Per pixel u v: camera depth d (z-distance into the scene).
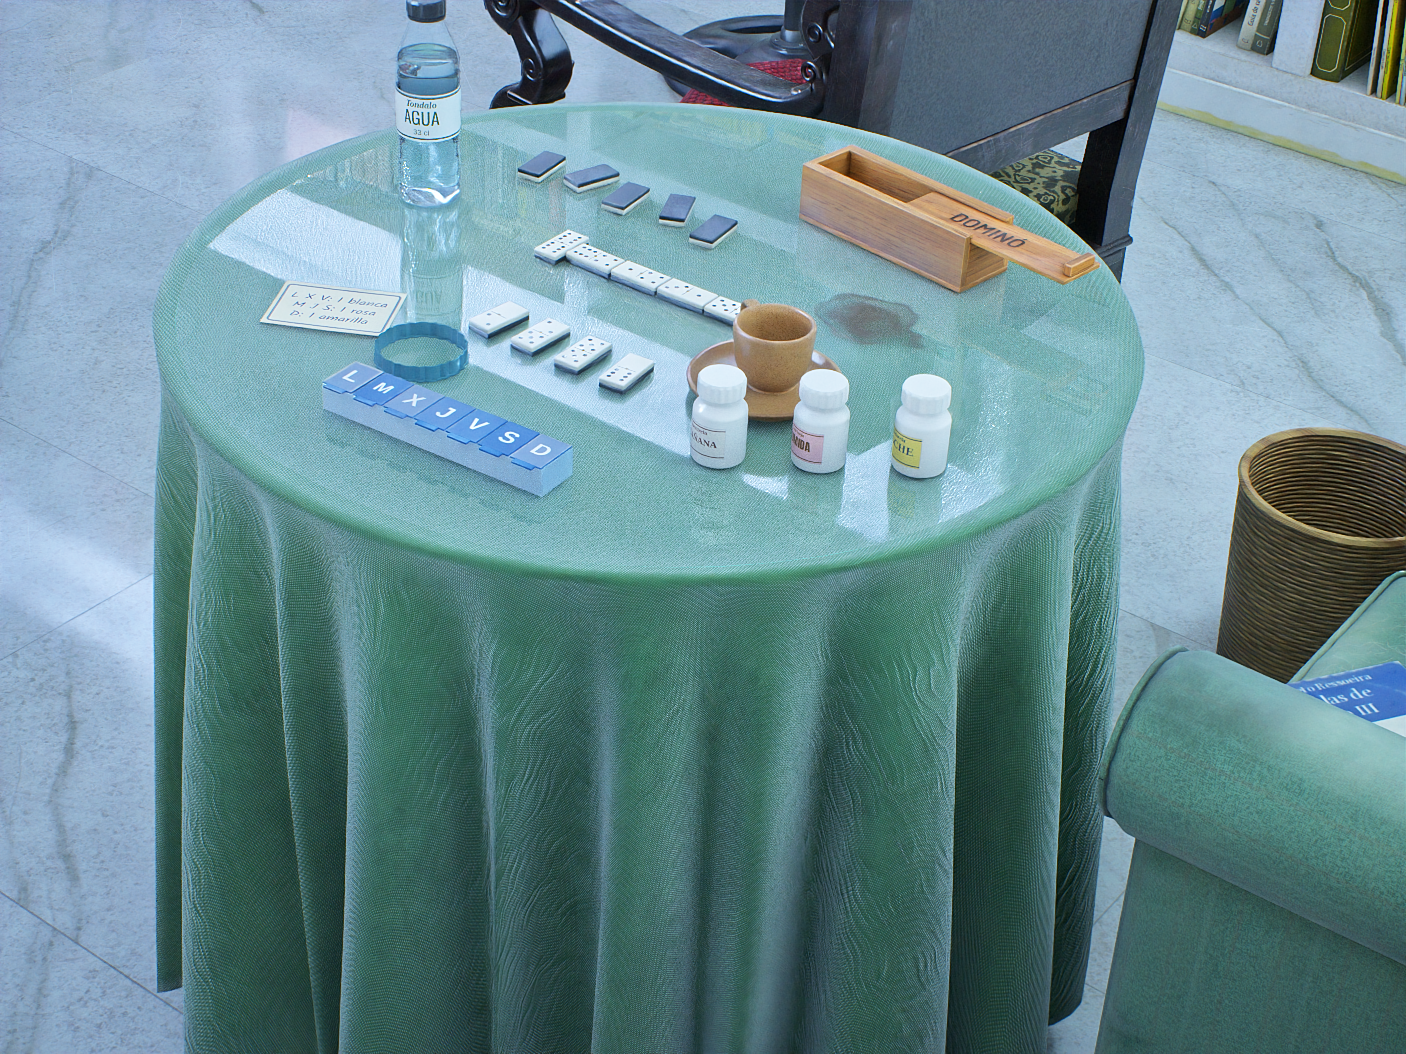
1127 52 2.701
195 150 3.924
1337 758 1.680
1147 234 3.815
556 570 1.685
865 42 2.345
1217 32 4.208
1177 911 1.808
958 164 2.277
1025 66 2.567
